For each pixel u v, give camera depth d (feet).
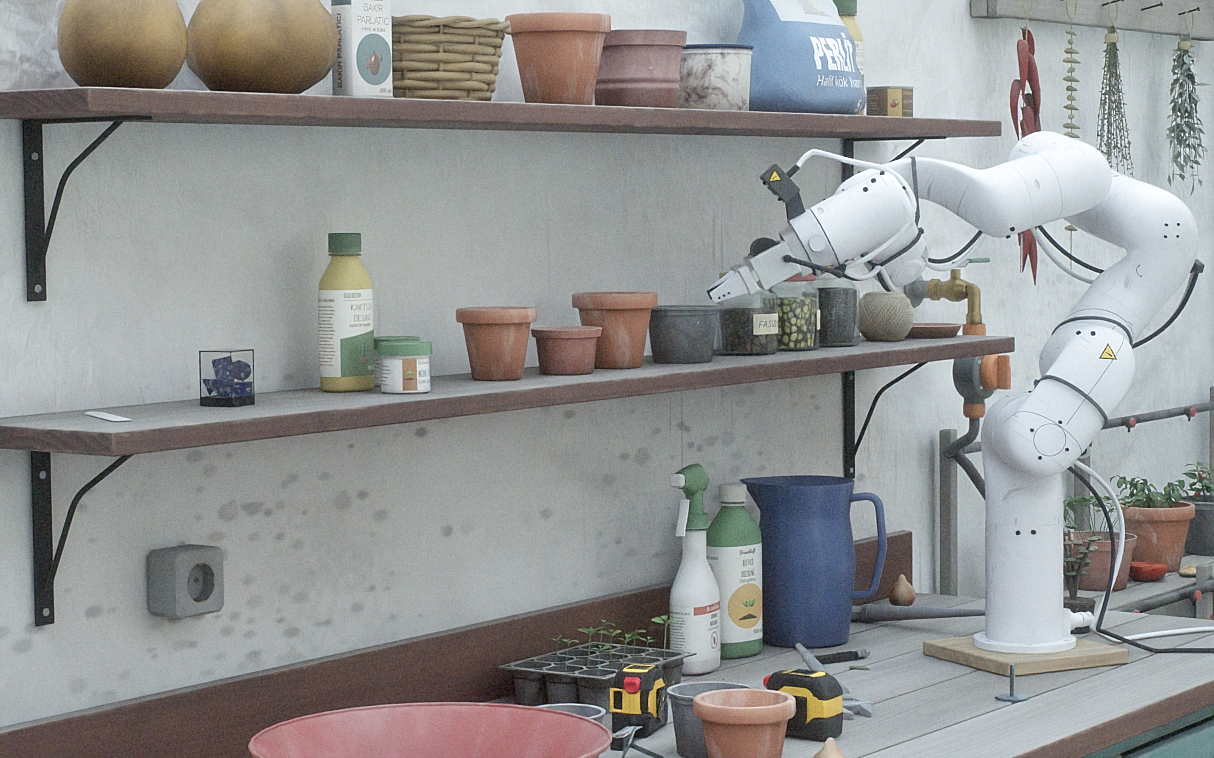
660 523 10.777
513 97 9.905
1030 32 12.853
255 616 8.854
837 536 10.808
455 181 9.639
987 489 10.459
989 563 10.453
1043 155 10.114
